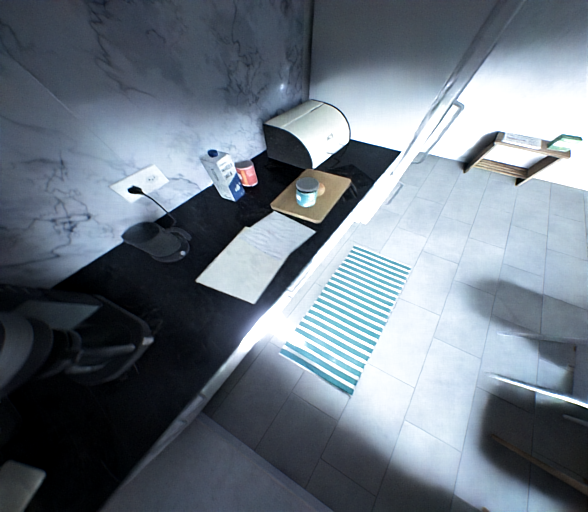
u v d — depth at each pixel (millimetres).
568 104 1646
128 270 628
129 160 562
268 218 750
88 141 471
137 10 414
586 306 1407
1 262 475
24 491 366
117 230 653
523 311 1387
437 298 1438
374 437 1024
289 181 875
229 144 812
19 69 347
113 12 391
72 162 471
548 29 1397
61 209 506
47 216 492
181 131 629
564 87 1581
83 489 371
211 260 648
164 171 662
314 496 912
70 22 360
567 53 1444
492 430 1039
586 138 1758
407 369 1192
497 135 1937
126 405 440
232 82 668
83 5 360
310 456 985
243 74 682
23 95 365
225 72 630
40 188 454
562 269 1572
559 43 1424
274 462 973
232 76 656
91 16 374
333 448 1001
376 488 926
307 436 1025
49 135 418
